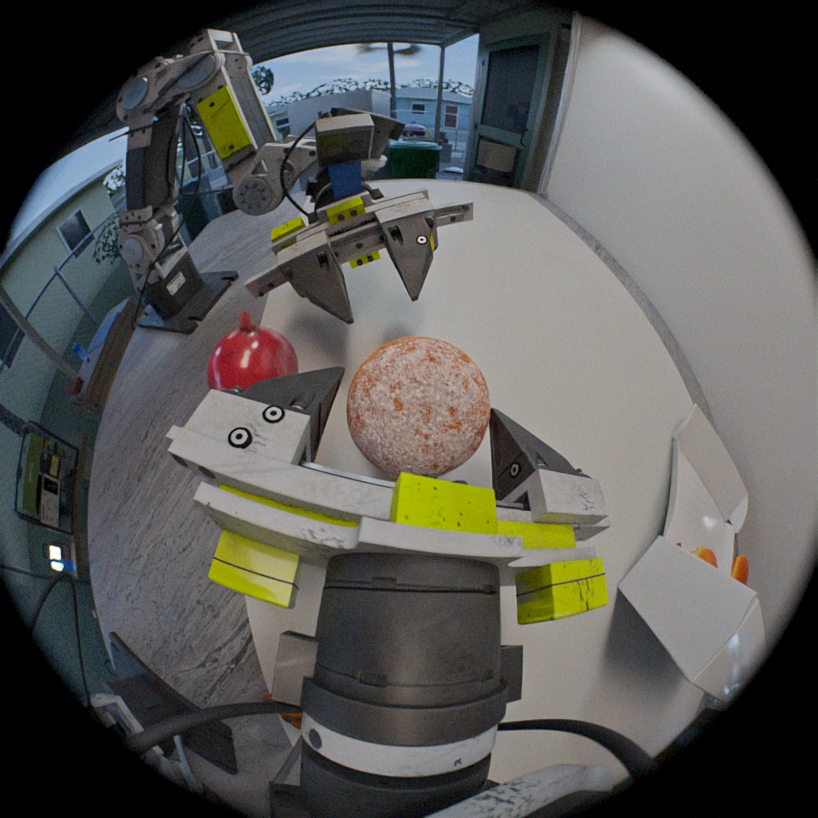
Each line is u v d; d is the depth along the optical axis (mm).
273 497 68
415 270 162
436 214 175
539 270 339
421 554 59
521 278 324
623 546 174
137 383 243
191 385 241
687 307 258
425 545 57
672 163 124
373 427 141
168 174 127
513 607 160
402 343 143
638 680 92
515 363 257
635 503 191
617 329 295
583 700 100
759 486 116
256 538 71
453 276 316
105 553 138
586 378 253
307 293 175
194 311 283
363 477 95
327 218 170
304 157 151
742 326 142
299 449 82
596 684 107
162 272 221
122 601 117
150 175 99
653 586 114
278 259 166
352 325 273
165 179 130
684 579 86
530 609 65
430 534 60
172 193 160
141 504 177
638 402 243
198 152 122
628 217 314
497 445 142
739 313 141
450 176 3011
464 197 470
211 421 73
